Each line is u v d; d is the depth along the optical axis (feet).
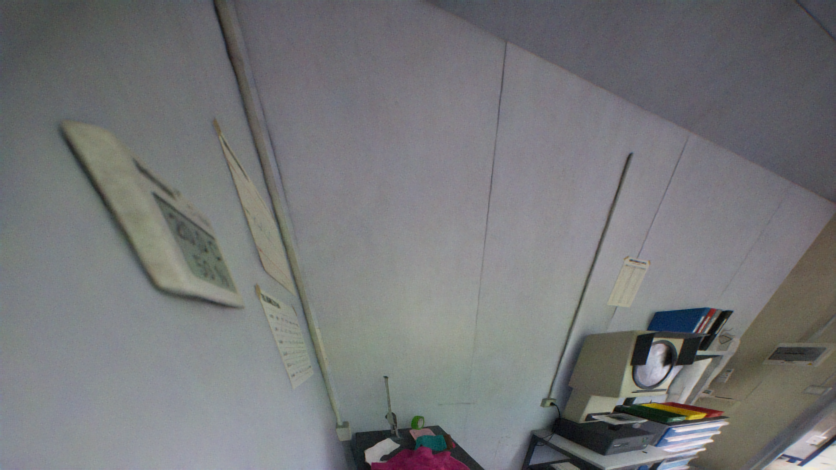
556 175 3.346
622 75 2.826
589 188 3.561
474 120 2.800
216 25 1.395
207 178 0.911
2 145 0.328
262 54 2.162
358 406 4.456
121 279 0.469
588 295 4.589
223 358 0.779
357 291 3.416
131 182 0.449
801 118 3.284
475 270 3.729
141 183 0.461
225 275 0.729
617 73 2.806
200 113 0.960
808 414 6.058
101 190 0.445
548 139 3.099
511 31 2.457
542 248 3.844
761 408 6.769
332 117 2.479
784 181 4.467
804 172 4.264
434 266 3.529
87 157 0.420
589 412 5.479
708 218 4.428
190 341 0.635
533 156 3.151
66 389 0.347
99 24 0.537
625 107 3.150
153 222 0.484
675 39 2.484
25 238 0.334
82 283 0.396
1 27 0.353
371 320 3.687
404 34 2.326
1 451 0.275
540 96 2.852
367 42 2.290
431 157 2.868
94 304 0.409
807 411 6.064
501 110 2.821
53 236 0.368
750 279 5.662
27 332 0.317
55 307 0.353
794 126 3.403
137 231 0.483
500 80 2.684
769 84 2.878
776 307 6.226
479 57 2.546
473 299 3.974
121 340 0.444
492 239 3.557
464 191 3.142
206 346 0.700
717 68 2.730
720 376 7.418
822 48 2.525
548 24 2.395
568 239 3.887
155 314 0.536
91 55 0.500
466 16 2.353
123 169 0.438
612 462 4.723
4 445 0.278
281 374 1.342
